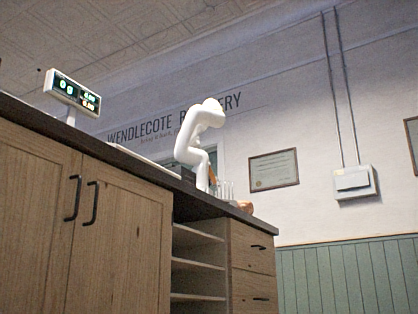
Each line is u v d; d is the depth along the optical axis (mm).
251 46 3935
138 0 3670
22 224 855
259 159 3470
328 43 3472
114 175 1125
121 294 1069
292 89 3523
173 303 1709
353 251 2816
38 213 894
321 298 2837
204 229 1742
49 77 1525
